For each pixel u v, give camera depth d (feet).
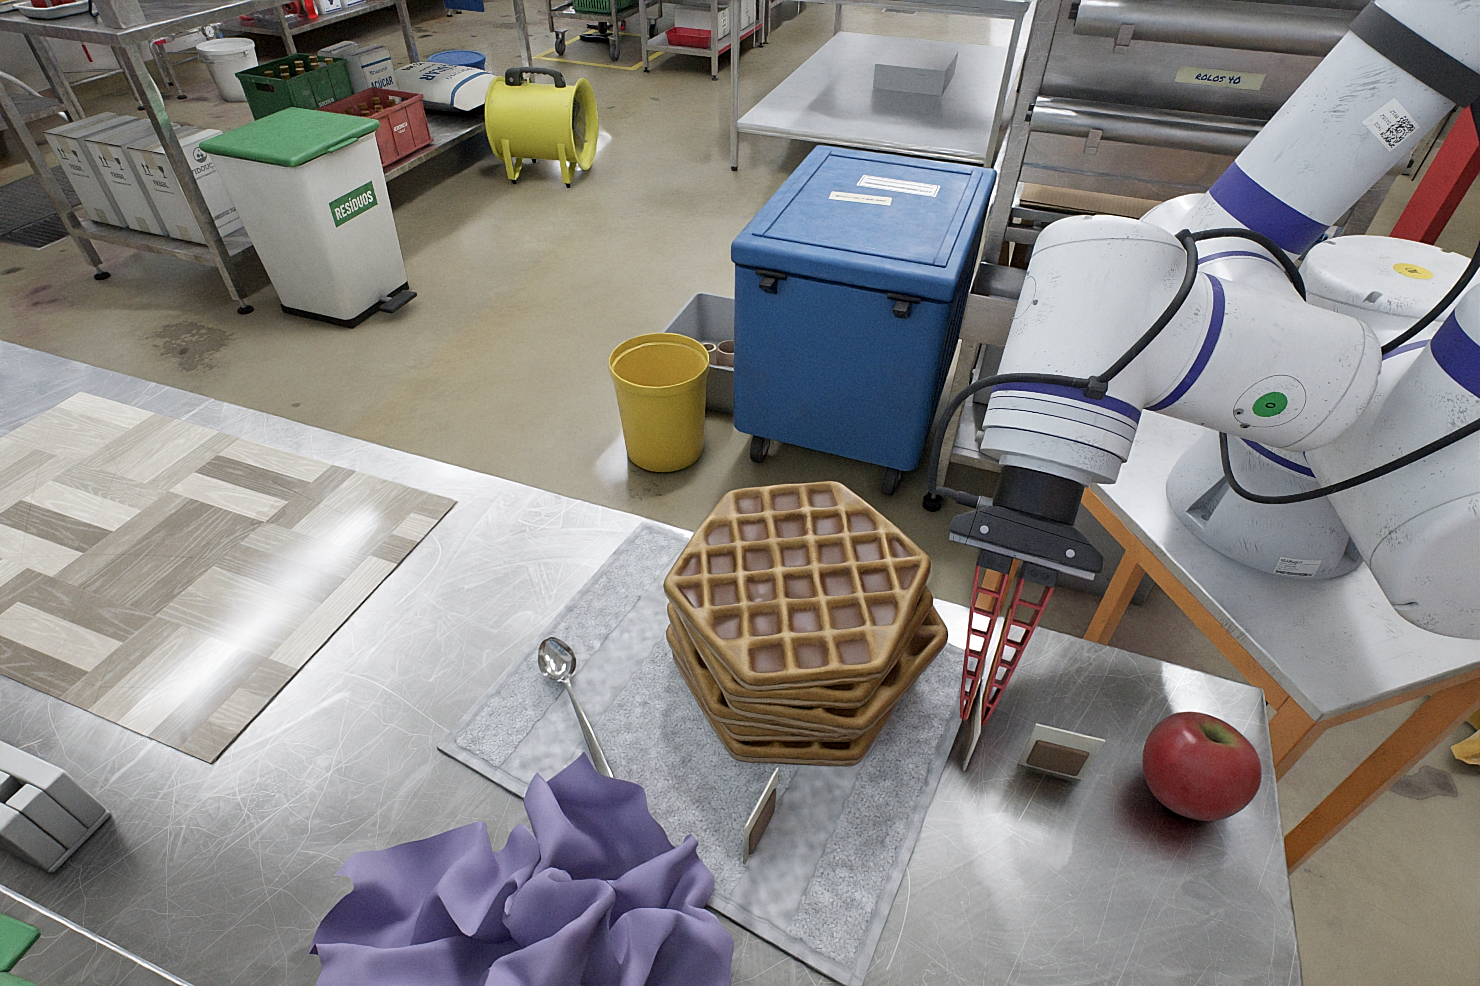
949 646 2.145
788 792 1.834
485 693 2.021
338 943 1.477
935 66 13.127
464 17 20.156
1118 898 1.680
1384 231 11.193
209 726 1.951
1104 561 5.942
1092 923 1.643
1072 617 6.014
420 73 12.496
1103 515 2.998
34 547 2.389
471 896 1.598
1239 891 1.693
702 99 15.351
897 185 6.632
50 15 7.517
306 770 1.875
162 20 7.570
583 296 9.587
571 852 1.609
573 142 11.457
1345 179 1.843
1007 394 1.808
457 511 2.532
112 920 1.628
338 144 8.005
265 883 1.685
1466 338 1.729
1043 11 4.363
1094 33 4.040
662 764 1.882
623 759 1.891
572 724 1.958
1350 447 2.040
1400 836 4.794
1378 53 1.722
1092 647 2.162
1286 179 1.886
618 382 6.617
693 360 7.124
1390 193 12.220
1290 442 1.844
